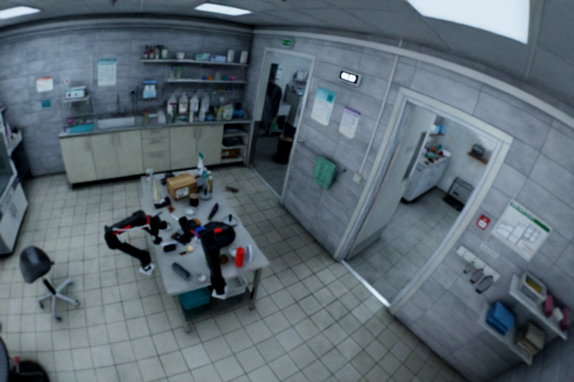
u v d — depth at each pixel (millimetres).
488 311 1137
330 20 1876
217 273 1171
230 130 3995
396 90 1874
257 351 1540
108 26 2287
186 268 1348
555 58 456
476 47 983
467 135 4579
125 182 3067
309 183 2987
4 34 1159
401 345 1694
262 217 3190
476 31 756
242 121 3863
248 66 3955
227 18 3040
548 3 242
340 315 2010
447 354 1459
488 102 1244
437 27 994
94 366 895
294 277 2381
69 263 1588
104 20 2208
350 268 2625
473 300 1352
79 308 1260
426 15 865
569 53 346
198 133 3508
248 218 3108
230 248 1582
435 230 3624
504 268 1165
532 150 1006
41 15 1320
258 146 5286
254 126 4005
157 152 3221
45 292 1167
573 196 738
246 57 3809
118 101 2905
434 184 5088
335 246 2716
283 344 1646
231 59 3627
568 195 773
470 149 4553
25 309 882
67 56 2101
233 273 1418
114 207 2553
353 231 2468
